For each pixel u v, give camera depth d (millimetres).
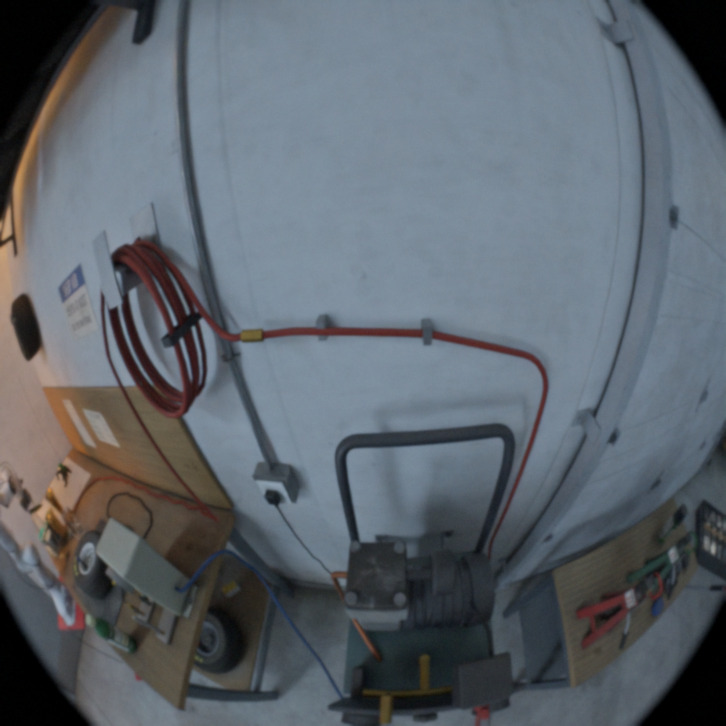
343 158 327
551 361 458
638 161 217
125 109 229
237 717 535
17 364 509
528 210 332
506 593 1046
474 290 409
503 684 176
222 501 783
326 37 226
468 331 445
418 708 219
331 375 510
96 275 416
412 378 501
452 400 520
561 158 276
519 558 815
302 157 327
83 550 433
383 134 306
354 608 350
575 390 488
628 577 420
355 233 381
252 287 432
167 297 361
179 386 564
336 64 251
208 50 212
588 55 145
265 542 971
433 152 312
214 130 295
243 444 639
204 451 683
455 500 699
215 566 634
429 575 374
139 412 609
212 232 383
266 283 428
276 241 392
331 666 877
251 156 323
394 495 693
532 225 343
